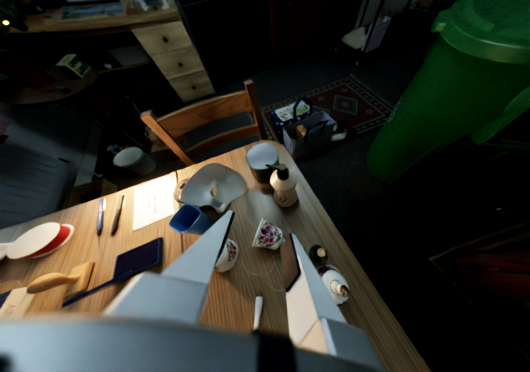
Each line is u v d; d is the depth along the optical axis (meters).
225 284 0.392
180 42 1.684
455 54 0.662
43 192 1.197
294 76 2.209
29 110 1.476
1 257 0.480
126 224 0.502
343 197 1.242
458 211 1.125
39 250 0.470
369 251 1.042
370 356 0.064
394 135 1.006
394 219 1.128
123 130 1.646
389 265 0.646
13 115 1.379
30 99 1.185
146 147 1.765
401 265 0.579
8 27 1.115
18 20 1.150
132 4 1.496
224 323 0.358
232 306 0.370
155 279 0.051
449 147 0.816
